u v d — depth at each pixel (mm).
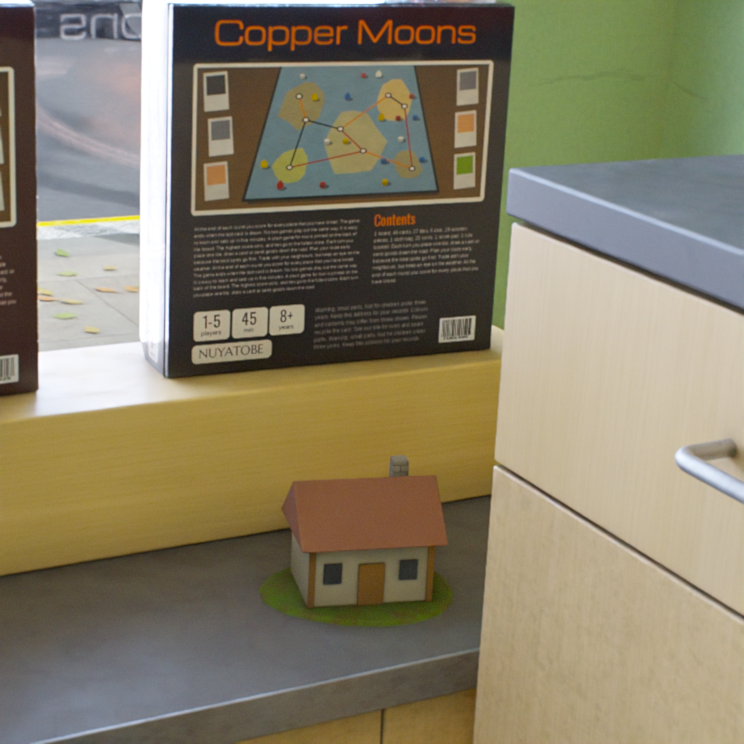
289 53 1319
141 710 1107
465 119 1401
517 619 1093
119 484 1312
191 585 1290
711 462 905
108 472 1305
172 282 1336
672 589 946
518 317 1054
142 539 1337
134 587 1282
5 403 1287
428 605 1269
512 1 1594
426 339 1449
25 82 1237
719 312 886
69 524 1302
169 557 1337
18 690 1124
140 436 1309
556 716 1065
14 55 1227
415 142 1388
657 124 1719
